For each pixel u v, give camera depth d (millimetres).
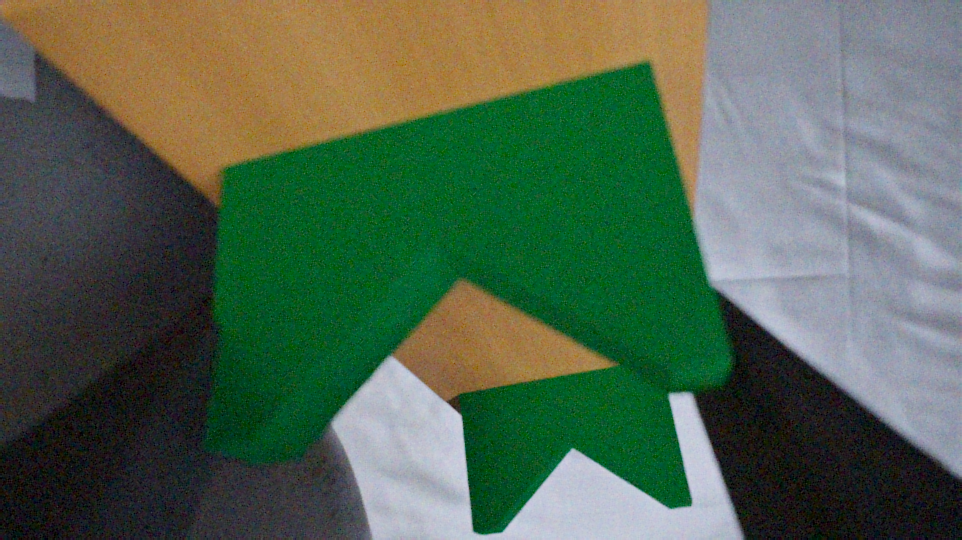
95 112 134
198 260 142
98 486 61
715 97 443
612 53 85
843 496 60
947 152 466
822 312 454
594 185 82
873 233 459
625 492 437
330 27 77
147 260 134
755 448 72
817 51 453
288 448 86
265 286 87
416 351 172
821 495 61
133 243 133
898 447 66
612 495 436
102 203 131
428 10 76
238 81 83
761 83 447
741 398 76
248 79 83
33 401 118
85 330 124
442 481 421
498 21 79
